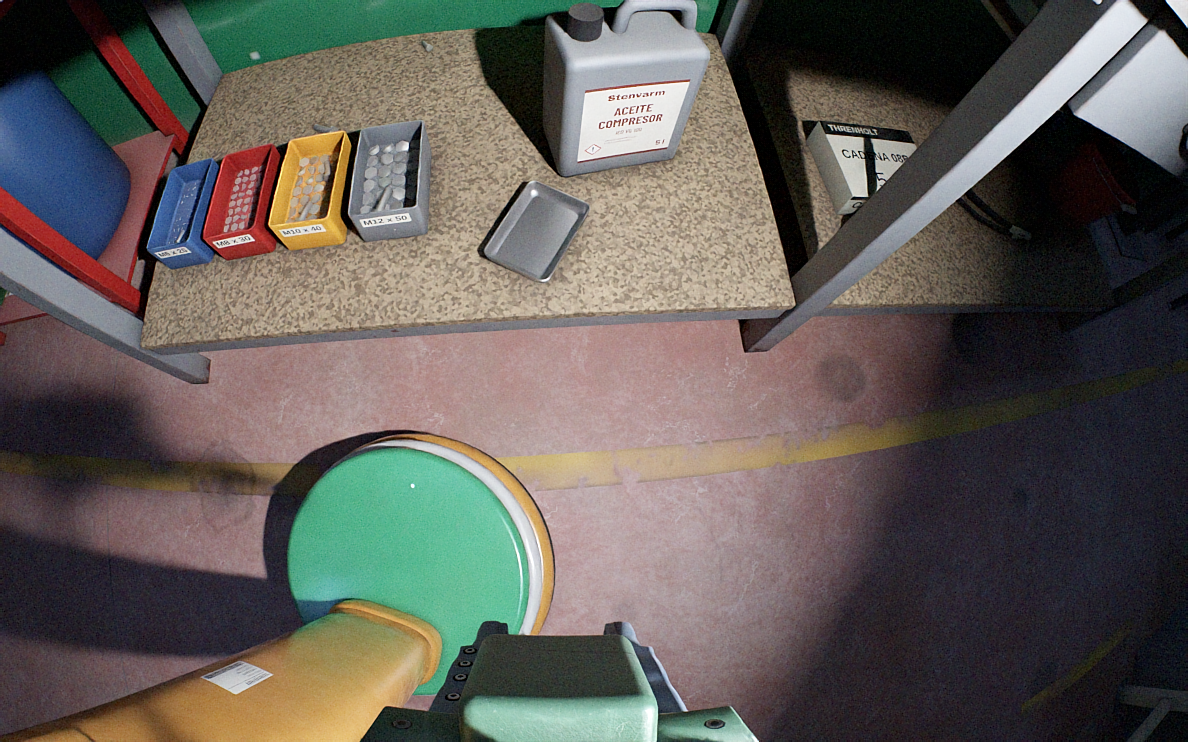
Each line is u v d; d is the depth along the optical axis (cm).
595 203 73.2
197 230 59.3
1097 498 94.3
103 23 47.1
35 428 69.4
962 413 95.7
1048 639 81.6
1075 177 80.0
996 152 34.2
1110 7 15.8
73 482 68.7
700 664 76.7
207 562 70.9
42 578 59.6
